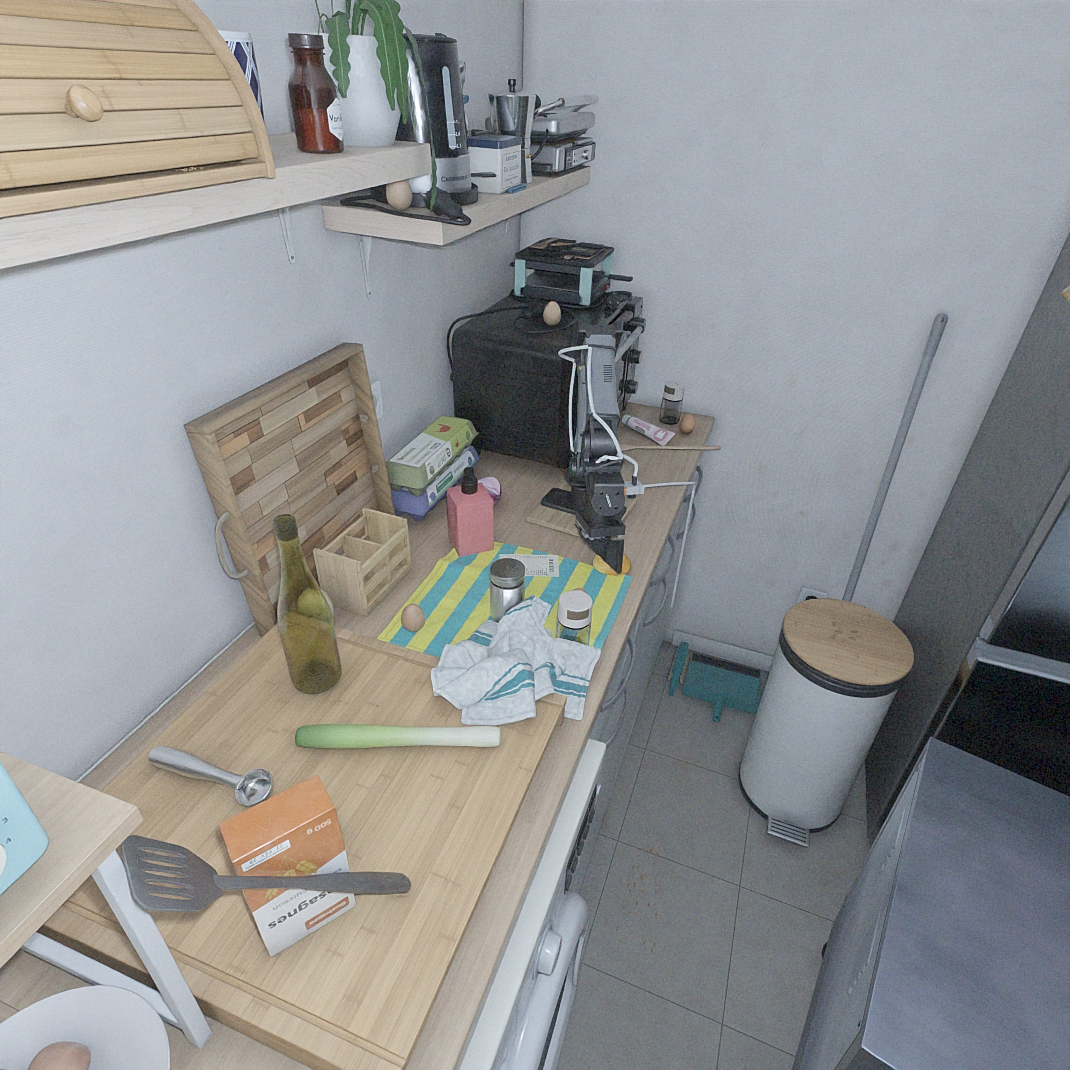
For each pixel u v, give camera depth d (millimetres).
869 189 1622
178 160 604
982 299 1657
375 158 907
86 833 523
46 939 757
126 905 565
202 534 1077
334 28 858
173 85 601
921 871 1069
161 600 1031
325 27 1085
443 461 1525
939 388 1789
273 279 1096
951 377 1766
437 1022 740
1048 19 1387
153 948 609
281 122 1042
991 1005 924
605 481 1226
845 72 1530
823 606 1808
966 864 1082
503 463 1761
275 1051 717
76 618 906
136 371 904
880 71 1509
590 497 1248
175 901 558
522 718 990
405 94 923
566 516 1541
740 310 1858
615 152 1767
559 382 1561
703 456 2119
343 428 1328
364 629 1233
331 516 1334
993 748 1515
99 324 843
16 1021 698
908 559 2061
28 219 533
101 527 909
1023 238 1572
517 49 1700
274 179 752
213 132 634
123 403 897
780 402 1949
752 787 1981
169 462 986
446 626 1246
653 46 1626
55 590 870
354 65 886
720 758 2141
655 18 1598
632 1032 1538
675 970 1642
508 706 1011
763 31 1543
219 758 940
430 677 1073
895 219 1634
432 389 1679
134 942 599
